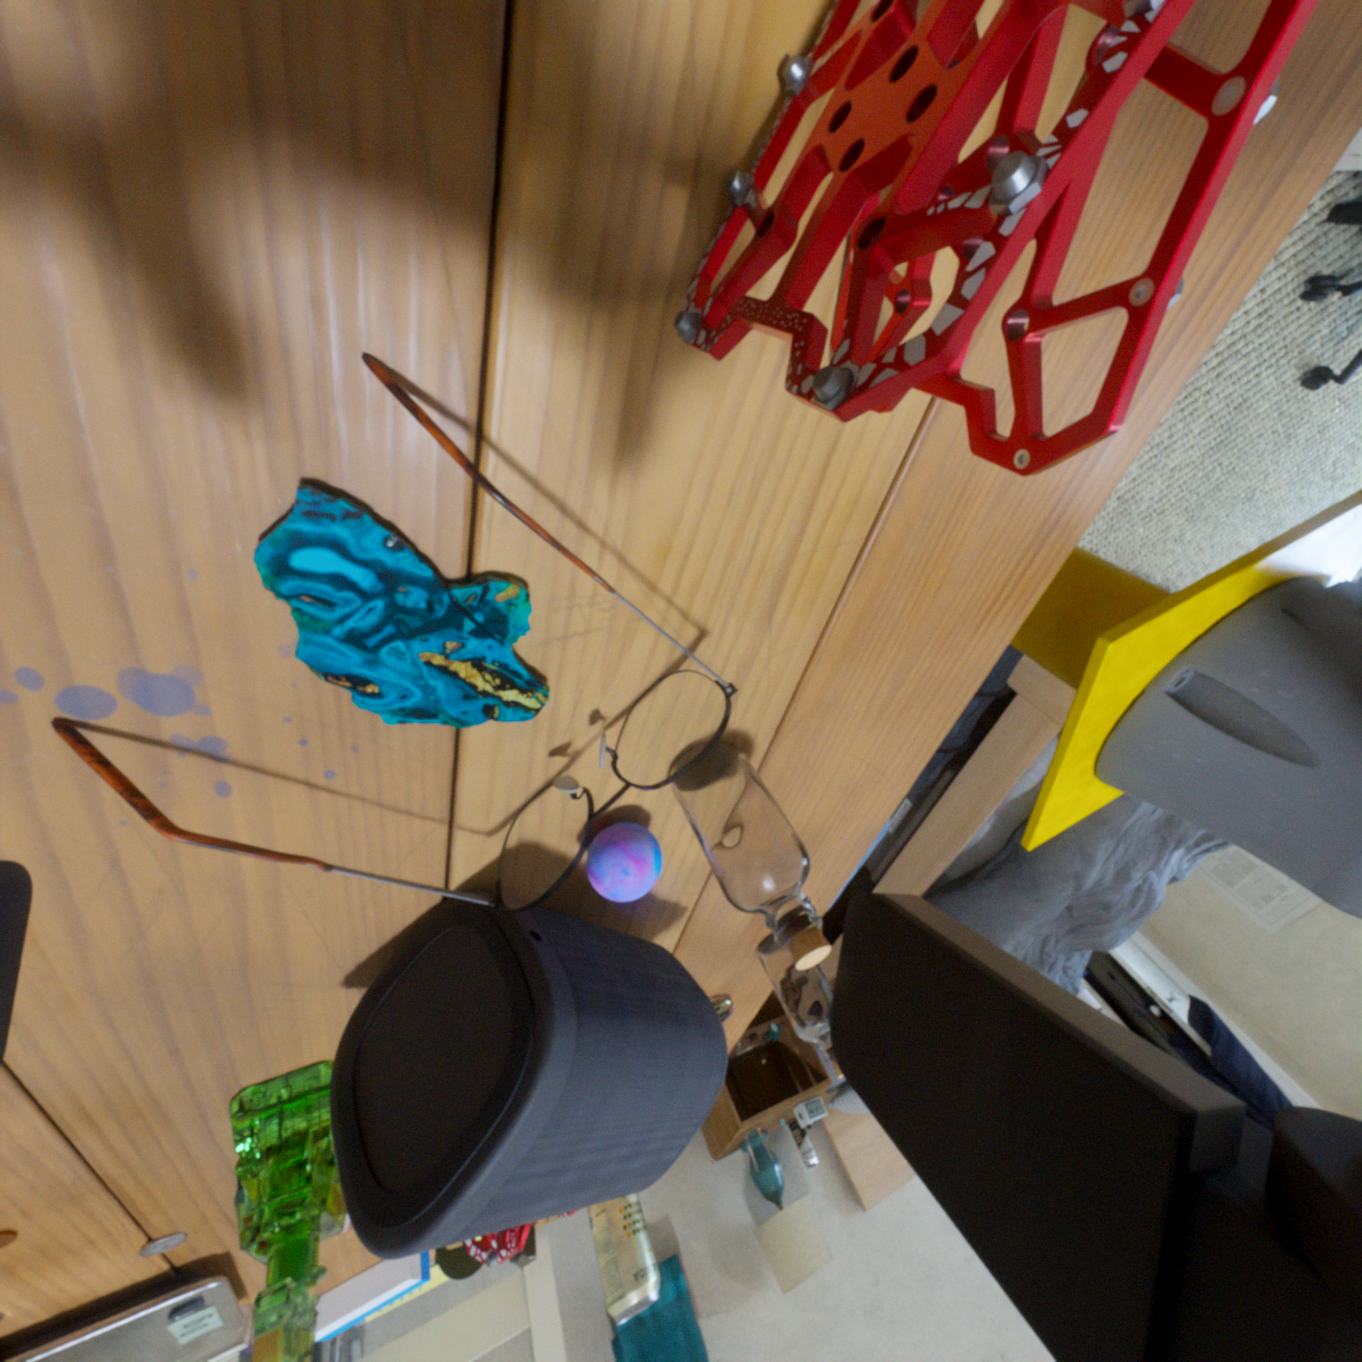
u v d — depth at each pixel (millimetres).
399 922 254
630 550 189
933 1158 53
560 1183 218
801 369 104
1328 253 1337
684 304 151
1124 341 101
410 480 149
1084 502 278
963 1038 52
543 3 109
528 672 195
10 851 163
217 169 104
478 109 113
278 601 153
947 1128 52
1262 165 201
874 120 101
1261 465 1783
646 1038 244
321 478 140
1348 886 402
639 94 122
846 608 252
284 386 127
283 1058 279
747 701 262
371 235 118
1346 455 1985
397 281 124
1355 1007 3119
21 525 122
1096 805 626
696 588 210
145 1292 369
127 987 211
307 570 146
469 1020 216
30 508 121
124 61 94
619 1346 1619
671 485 181
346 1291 527
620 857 251
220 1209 346
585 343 146
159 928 201
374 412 136
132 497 127
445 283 128
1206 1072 2818
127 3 90
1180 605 401
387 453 143
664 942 380
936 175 93
